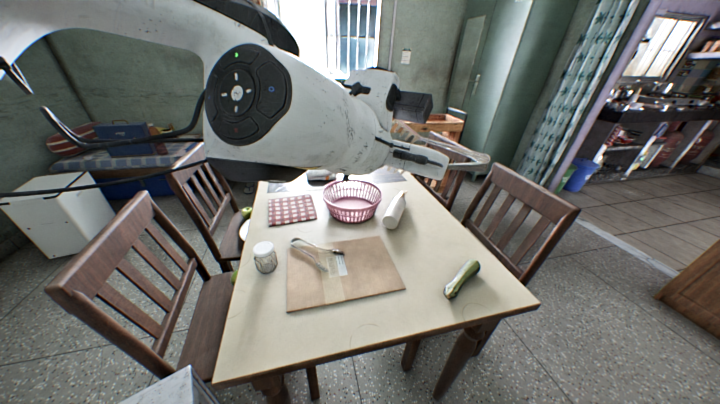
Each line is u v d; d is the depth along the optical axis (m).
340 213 0.865
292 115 0.153
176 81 2.353
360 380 1.052
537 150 2.338
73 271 0.458
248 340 0.476
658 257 1.796
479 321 0.536
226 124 0.157
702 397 1.038
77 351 1.117
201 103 0.200
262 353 0.457
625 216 2.273
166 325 0.665
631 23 1.696
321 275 0.618
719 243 1.208
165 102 2.423
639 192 2.719
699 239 2.002
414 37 2.654
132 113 2.406
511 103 2.352
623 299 1.462
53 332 1.187
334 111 0.180
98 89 2.245
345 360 1.119
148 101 2.385
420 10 2.529
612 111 2.443
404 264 0.666
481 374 1.087
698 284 1.290
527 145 2.560
